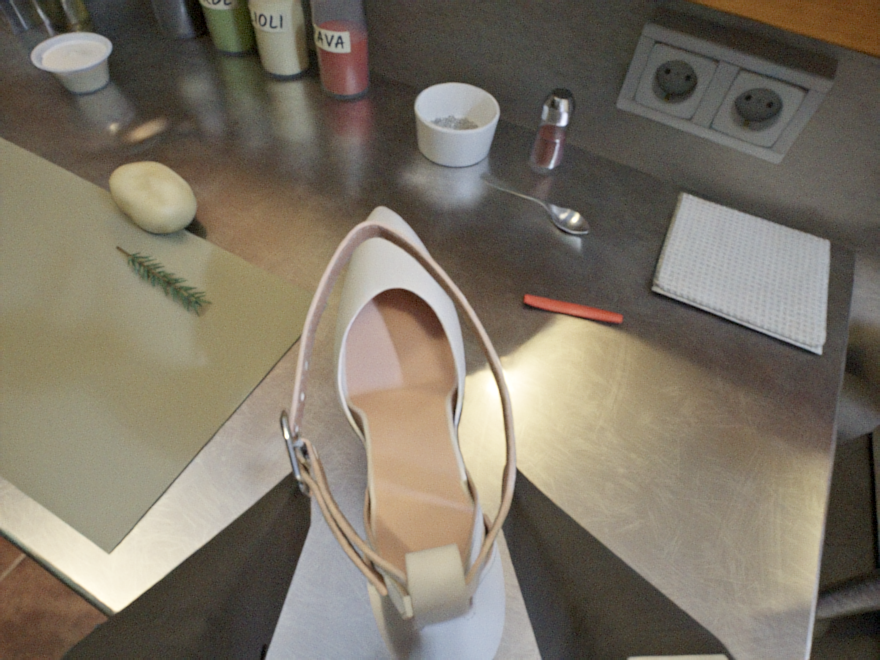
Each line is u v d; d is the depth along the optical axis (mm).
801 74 432
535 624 100
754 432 420
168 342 432
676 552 364
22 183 526
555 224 542
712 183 575
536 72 584
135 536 348
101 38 621
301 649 318
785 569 362
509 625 332
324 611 330
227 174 554
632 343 463
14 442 377
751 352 465
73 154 558
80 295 453
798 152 512
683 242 525
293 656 316
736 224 547
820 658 456
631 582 83
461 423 409
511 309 475
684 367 452
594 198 568
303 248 501
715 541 370
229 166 561
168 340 433
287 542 110
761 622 342
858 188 508
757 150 490
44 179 531
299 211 529
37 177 532
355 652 319
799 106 449
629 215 556
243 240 502
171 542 348
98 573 334
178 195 474
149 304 452
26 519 349
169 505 361
